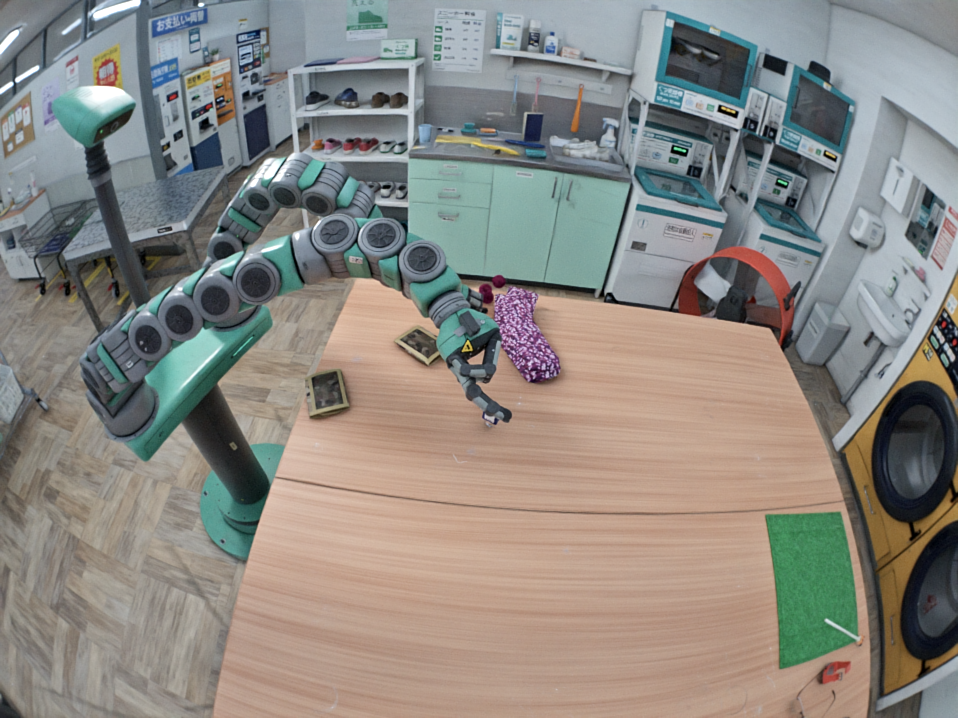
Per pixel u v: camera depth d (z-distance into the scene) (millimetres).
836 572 724
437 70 2272
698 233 2218
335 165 850
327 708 563
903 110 1121
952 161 910
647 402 1120
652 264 2401
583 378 1169
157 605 1214
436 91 2372
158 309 599
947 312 1056
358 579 756
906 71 881
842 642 576
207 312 621
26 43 1097
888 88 1134
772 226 2097
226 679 561
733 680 589
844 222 1917
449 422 1041
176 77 2562
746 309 2040
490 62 2219
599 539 844
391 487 908
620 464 979
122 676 923
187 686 1008
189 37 2773
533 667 652
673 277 2445
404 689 610
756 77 1925
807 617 656
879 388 1616
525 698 607
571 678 634
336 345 1199
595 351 1247
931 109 805
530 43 2026
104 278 2701
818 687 511
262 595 703
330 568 765
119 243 771
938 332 1133
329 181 831
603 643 683
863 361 2057
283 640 645
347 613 704
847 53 1394
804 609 673
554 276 2657
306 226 2739
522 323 1217
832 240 2061
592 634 697
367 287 1395
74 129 493
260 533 797
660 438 1037
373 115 2501
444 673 638
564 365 1199
